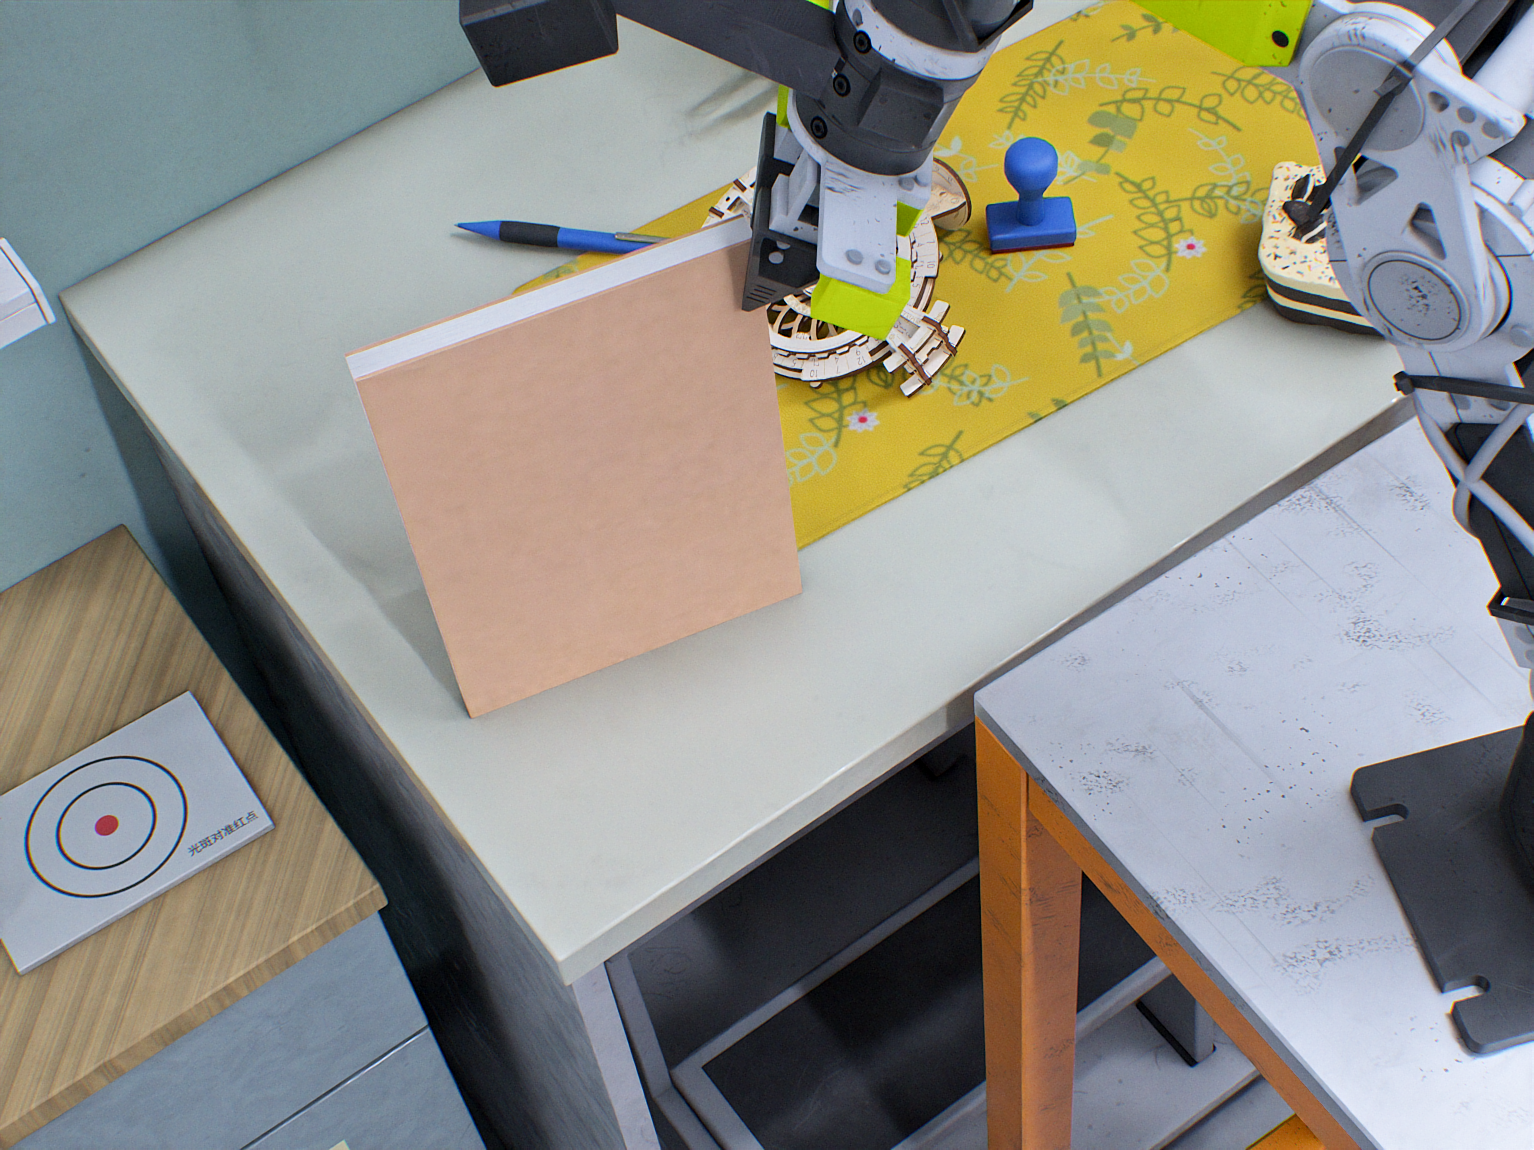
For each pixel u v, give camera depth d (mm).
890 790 2041
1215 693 1026
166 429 1208
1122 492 1136
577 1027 1170
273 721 1619
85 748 1318
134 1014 1221
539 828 1055
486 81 1338
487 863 1047
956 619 1102
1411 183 718
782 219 889
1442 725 1007
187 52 1221
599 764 1072
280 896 1254
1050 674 1038
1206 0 726
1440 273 735
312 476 1182
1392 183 723
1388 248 744
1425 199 719
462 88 1336
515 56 812
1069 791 1004
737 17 833
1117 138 1269
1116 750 1013
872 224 859
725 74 1326
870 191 870
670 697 1090
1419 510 1072
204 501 1205
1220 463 1141
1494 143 687
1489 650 1027
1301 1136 1762
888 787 2043
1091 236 1230
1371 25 690
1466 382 777
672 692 1091
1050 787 1012
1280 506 1080
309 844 1271
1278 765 1003
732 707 1084
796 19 849
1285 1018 937
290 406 1210
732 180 1277
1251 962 952
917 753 1598
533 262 1254
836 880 1995
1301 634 1039
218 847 1268
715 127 1302
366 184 1298
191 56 1224
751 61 849
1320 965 949
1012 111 1287
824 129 869
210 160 1275
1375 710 1014
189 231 1288
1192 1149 1906
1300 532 1071
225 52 1235
